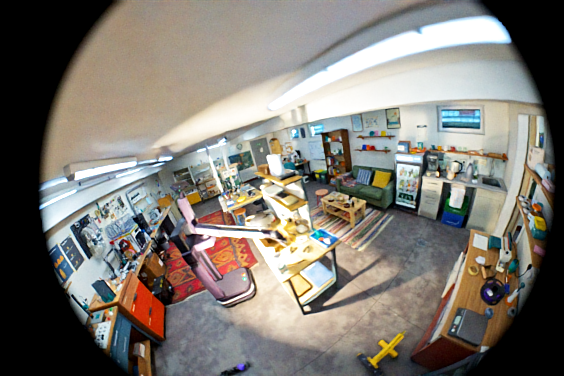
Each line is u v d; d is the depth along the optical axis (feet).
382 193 9.321
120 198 7.160
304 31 1.068
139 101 1.233
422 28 0.672
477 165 5.509
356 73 2.542
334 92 4.175
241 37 0.968
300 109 5.826
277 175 4.973
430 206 7.478
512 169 3.068
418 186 7.772
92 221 3.811
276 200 5.570
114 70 0.544
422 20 0.629
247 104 3.520
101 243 3.699
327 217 11.004
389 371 2.095
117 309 2.213
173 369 2.201
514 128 2.676
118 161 3.218
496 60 0.810
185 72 1.186
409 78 2.393
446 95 1.938
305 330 4.198
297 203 5.000
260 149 25.786
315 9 0.767
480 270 1.995
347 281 5.868
